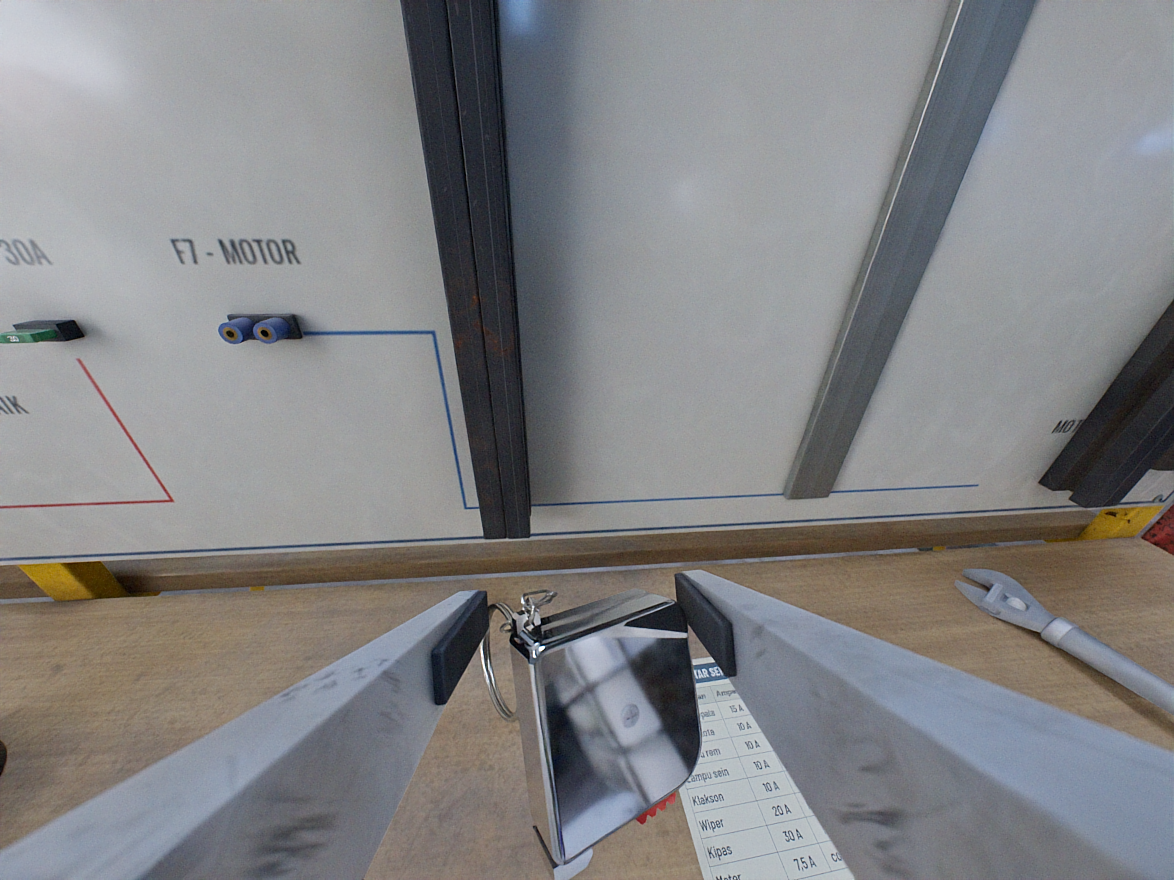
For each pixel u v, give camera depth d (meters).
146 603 0.360
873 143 0.217
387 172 0.204
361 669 0.050
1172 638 0.344
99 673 0.303
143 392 0.251
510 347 0.219
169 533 0.310
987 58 0.195
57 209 0.199
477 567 0.423
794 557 1.431
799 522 0.369
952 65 0.196
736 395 0.292
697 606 0.078
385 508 0.317
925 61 0.200
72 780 0.244
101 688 0.293
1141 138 0.227
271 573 0.401
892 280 0.250
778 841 0.226
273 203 0.206
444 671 0.064
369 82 0.186
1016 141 0.222
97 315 0.226
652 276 0.243
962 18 0.186
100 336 0.232
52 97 0.177
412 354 0.255
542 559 0.425
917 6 0.189
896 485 0.356
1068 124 0.220
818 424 0.303
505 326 0.213
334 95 0.187
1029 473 0.364
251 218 0.209
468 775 0.252
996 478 0.363
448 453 0.295
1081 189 0.239
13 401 0.246
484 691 0.298
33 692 0.289
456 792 0.245
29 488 0.278
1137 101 0.217
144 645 0.324
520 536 0.293
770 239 0.238
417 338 0.250
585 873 0.214
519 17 0.179
